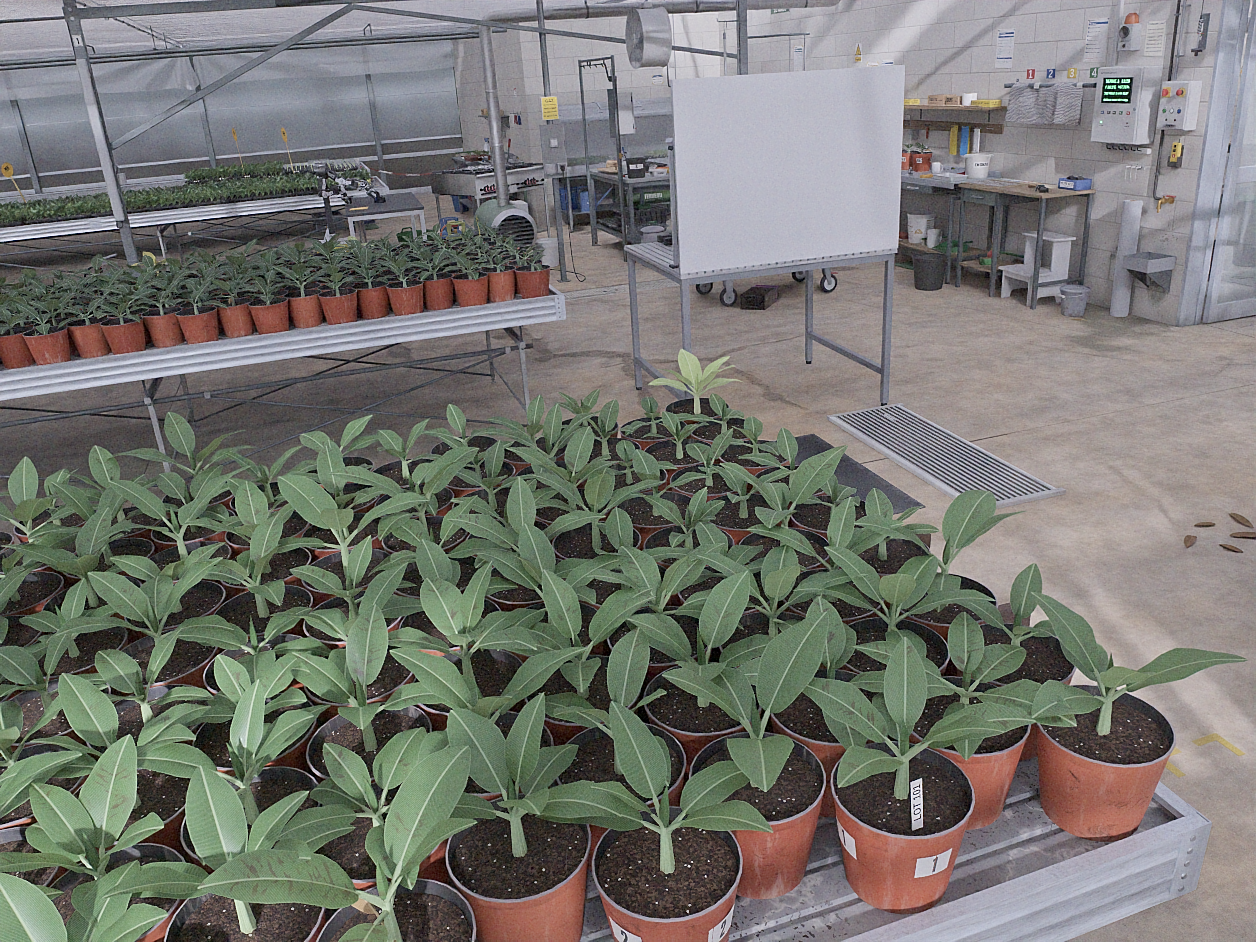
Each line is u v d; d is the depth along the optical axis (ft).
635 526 6.793
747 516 6.887
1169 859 4.411
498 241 18.484
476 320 15.899
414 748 4.323
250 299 15.459
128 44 45.411
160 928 3.735
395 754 4.326
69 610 5.719
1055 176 23.985
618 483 7.607
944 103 26.962
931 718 4.663
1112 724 4.532
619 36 39.879
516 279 16.743
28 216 31.164
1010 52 24.676
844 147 15.533
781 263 15.958
